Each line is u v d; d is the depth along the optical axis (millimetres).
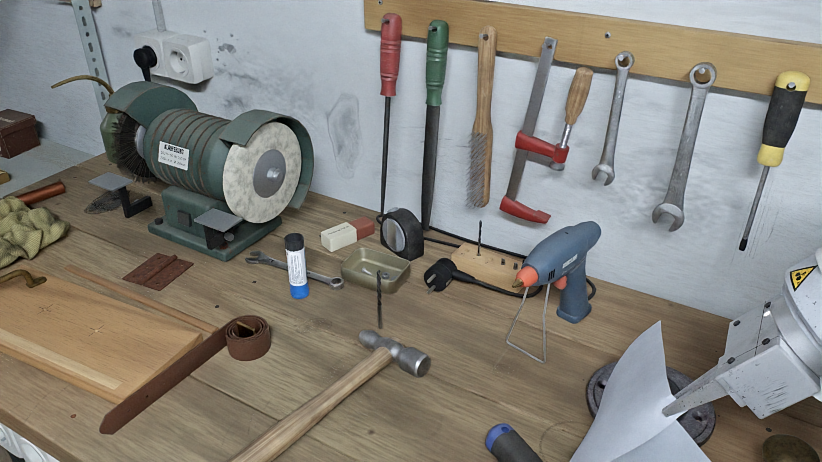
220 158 961
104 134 1288
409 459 716
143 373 801
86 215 1151
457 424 757
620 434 607
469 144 1028
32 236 1026
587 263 1016
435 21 916
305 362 843
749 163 829
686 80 805
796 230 837
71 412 774
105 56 1390
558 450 726
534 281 776
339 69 1091
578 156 943
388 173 1138
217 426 755
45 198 1193
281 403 785
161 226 1081
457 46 963
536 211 977
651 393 608
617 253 981
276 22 1115
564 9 860
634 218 942
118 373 802
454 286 976
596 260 1005
